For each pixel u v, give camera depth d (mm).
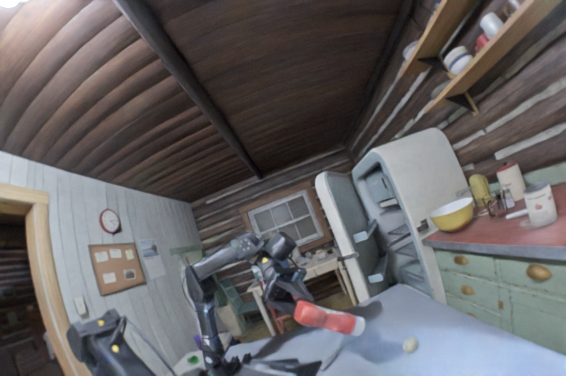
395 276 1568
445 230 766
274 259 548
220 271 3079
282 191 3130
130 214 1763
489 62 506
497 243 436
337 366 514
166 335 1525
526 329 304
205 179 2568
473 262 601
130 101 925
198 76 1013
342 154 3178
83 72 575
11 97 365
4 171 516
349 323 383
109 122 967
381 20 948
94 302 979
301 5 765
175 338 1616
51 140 751
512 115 579
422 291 1242
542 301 256
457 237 685
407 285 1492
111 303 1128
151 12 526
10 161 562
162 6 525
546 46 262
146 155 1501
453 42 706
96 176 1364
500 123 673
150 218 2080
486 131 793
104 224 1343
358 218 1492
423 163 1062
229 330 2527
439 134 1088
